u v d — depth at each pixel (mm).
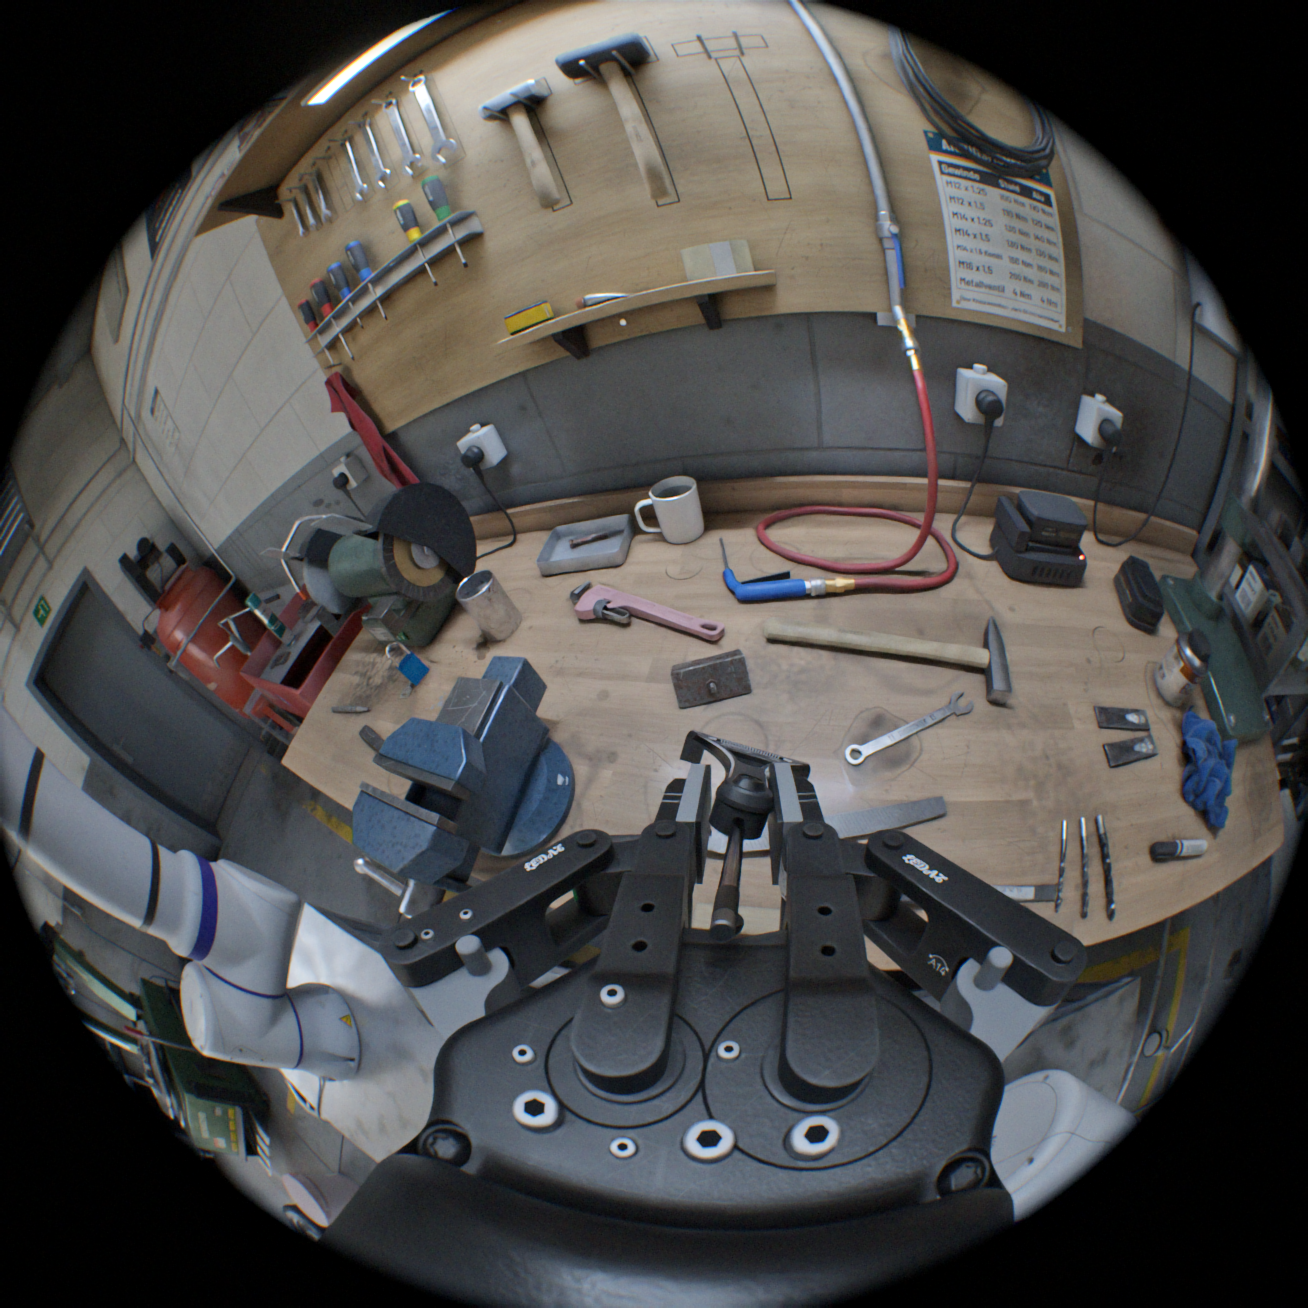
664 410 629
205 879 254
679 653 542
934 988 52
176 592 1248
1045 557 404
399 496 534
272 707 1934
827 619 510
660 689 513
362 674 734
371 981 426
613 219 358
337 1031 330
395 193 283
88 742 742
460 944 57
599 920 87
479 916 65
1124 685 296
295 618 1240
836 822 345
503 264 428
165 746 1519
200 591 1380
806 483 631
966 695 385
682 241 375
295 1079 266
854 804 359
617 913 62
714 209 325
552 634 635
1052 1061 136
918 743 374
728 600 579
